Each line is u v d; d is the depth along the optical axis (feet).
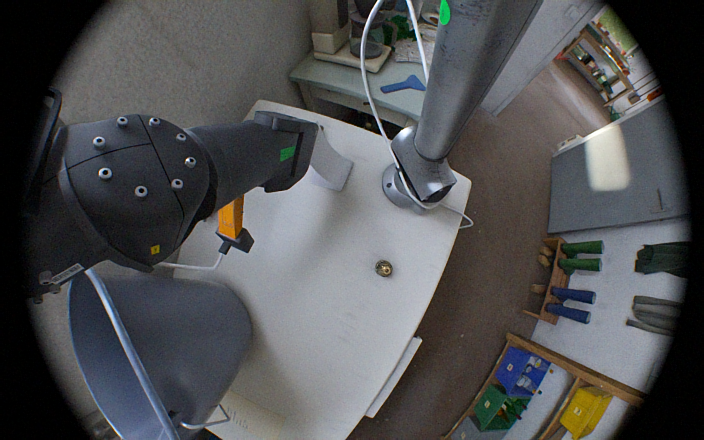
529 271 3.849
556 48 1.570
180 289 0.654
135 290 0.412
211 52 0.844
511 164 4.190
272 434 0.977
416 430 3.362
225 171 0.316
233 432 0.963
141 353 0.281
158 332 0.387
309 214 1.186
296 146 0.635
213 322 0.694
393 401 3.512
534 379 2.716
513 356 3.105
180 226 0.213
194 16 0.532
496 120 4.359
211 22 0.666
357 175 1.214
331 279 1.140
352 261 1.152
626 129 1.371
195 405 0.372
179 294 0.617
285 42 1.421
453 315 3.764
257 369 1.061
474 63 0.200
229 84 1.191
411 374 3.604
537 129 4.374
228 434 0.955
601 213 2.215
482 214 4.025
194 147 0.233
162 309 0.467
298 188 1.206
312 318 1.111
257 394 1.032
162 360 0.339
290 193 1.202
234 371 0.718
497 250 3.924
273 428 0.987
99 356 0.333
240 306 1.033
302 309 1.118
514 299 3.773
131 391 0.396
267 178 0.532
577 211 2.969
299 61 1.816
